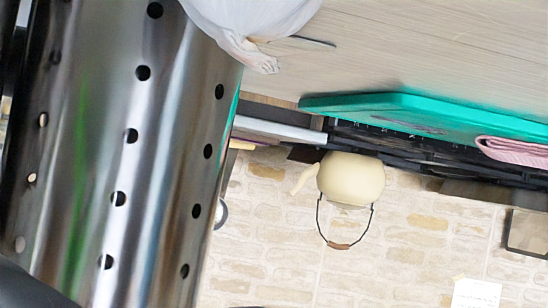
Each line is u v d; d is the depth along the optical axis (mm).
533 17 405
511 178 2743
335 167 2641
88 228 347
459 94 716
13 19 358
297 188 2690
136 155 350
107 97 348
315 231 3183
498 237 3424
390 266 3284
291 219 3147
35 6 369
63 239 347
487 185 2941
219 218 3063
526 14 402
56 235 348
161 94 352
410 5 428
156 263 356
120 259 350
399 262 3296
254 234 3111
